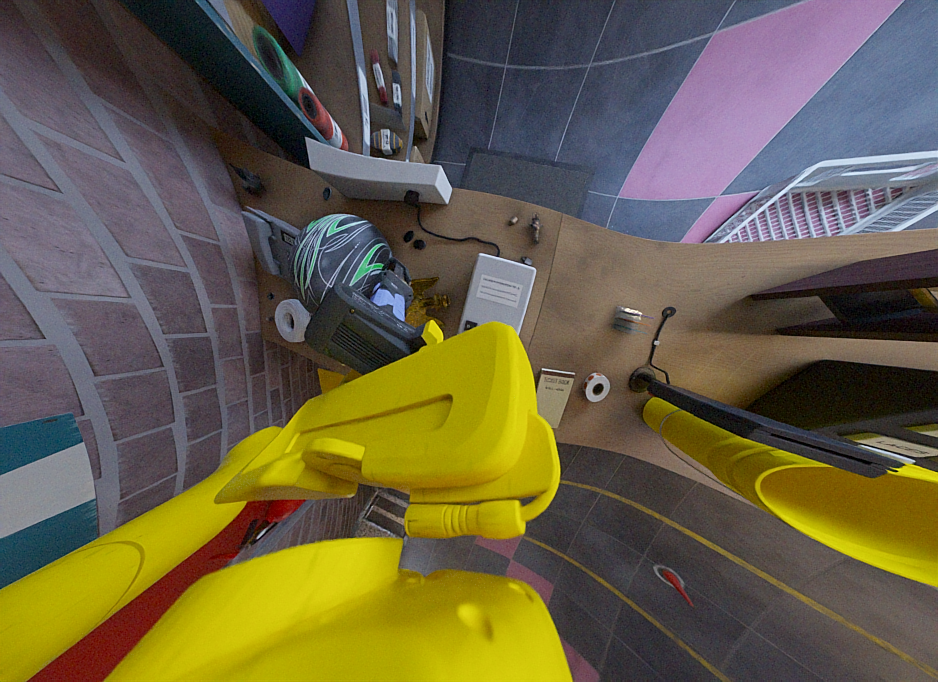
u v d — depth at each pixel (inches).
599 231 18.99
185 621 2.11
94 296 20.89
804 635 66.38
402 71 35.64
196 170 23.01
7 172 18.75
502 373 3.09
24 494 22.83
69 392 21.76
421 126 43.65
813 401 18.79
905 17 40.74
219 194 23.98
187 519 13.80
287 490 3.83
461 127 48.84
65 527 25.09
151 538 13.10
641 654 79.70
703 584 68.78
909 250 17.38
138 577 12.85
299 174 22.75
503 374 3.07
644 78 43.00
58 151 19.51
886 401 17.45
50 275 19.84
